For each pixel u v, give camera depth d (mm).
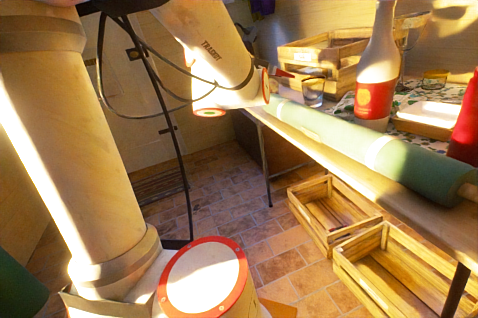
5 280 1087
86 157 264
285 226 1335
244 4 1938
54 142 246
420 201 404
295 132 708
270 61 1968
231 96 532
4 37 204
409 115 551
